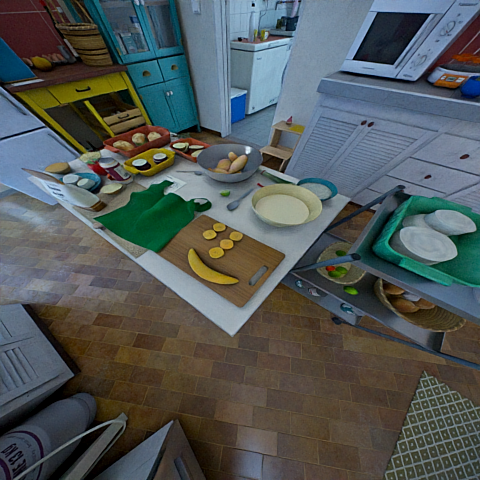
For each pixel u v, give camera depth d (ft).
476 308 0.951
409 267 0.922
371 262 1.112
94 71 3.758
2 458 1.652
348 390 2.742
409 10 2.171
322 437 2.455
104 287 3.688
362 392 2.728
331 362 2.948
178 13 4.428
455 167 3.007
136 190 1.959
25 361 2.442
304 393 2.722
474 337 3.159
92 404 2.606
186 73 5.454
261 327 3.252
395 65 2.602
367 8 2.862
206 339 3.141
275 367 2.909
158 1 4.012
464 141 2.683
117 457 2.349
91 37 3.483
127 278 3.808
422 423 2.524
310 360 2.963
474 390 2.742
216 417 2.569
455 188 3.267
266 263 1.393
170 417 2.569
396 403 2.656
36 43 3.800
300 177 5.214
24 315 3.159
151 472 1.806
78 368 2.889
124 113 4.795
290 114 5.011
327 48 3.496
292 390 2.742
